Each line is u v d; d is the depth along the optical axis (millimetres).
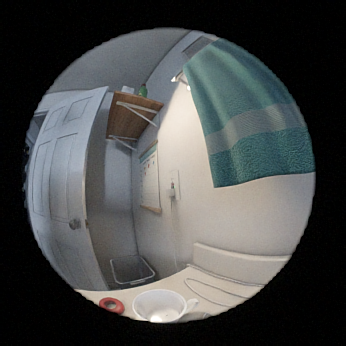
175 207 408
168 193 395
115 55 457
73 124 502
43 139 410
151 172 591
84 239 405
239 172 135
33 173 349
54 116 462
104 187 853
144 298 92
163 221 480
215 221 255
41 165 389
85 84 681
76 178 462
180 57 388
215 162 171
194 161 335
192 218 329
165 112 506
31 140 619
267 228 132
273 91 60
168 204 450
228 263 172
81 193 456
